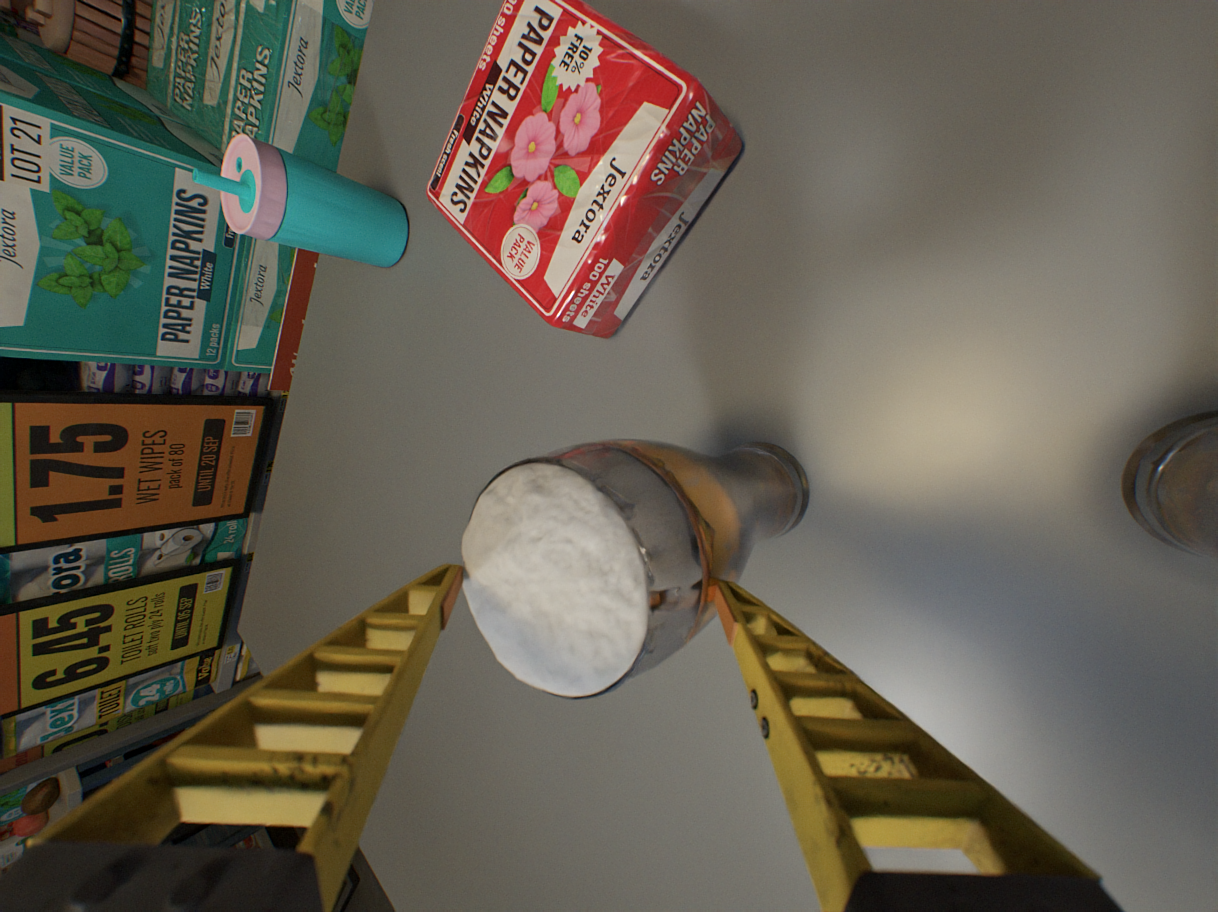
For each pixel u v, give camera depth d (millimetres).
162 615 1125
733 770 355
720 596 153
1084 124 229
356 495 604
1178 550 224
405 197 504
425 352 507
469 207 347
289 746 103
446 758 547
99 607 1011
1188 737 227
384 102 510
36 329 620
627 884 419
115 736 1276
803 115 294
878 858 306
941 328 265
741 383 328
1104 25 222
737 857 359
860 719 107
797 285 304
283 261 769
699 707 366
